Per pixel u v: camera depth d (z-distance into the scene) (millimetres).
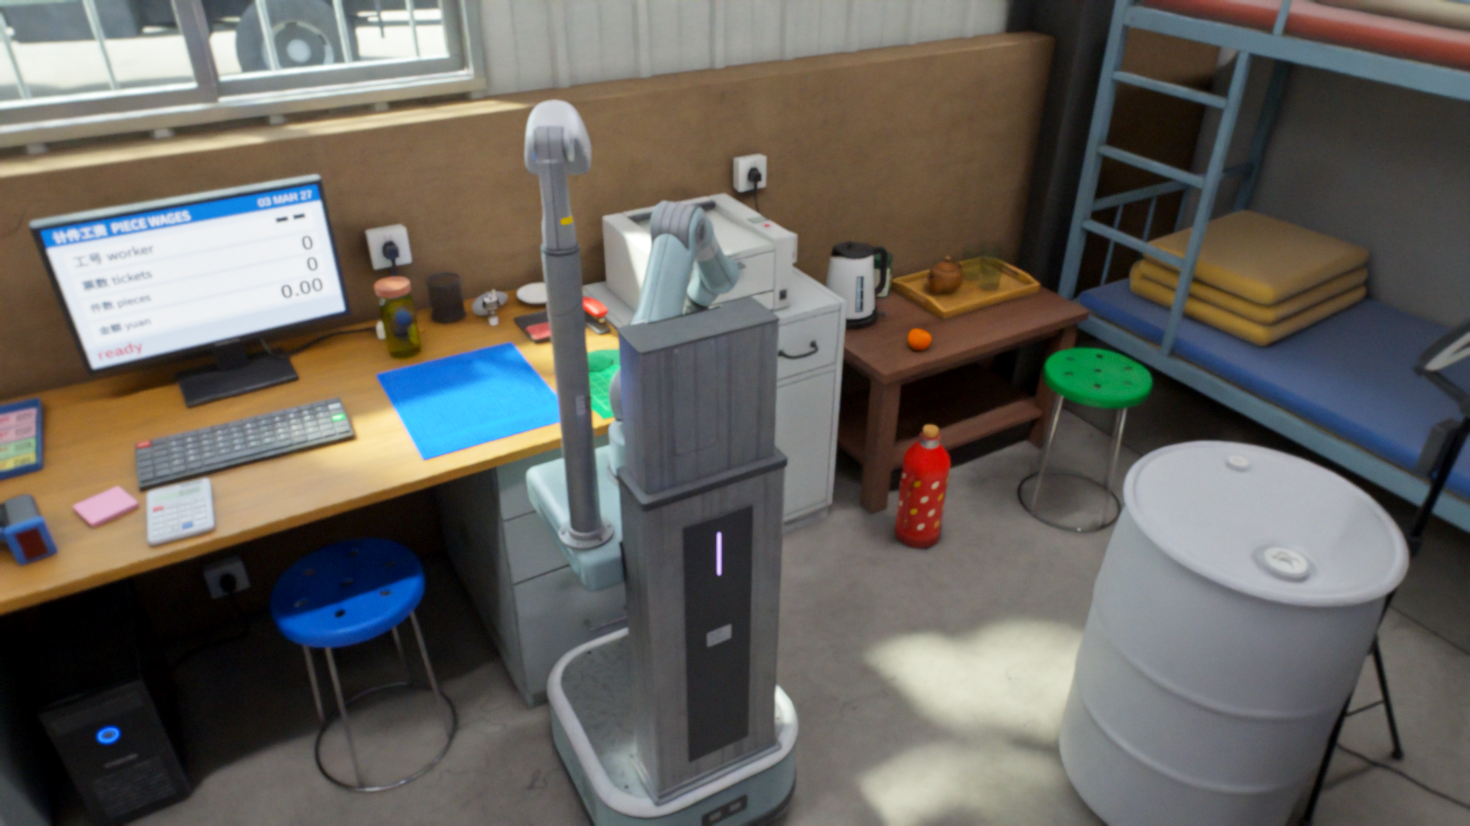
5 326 1971
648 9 2506
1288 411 2731
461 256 2404
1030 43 3052
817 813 2082
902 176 3029
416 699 2329
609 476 1765
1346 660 1694
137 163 1960
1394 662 2476
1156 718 1837
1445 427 1770
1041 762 2202
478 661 2434
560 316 1392
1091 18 2899
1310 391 2717
